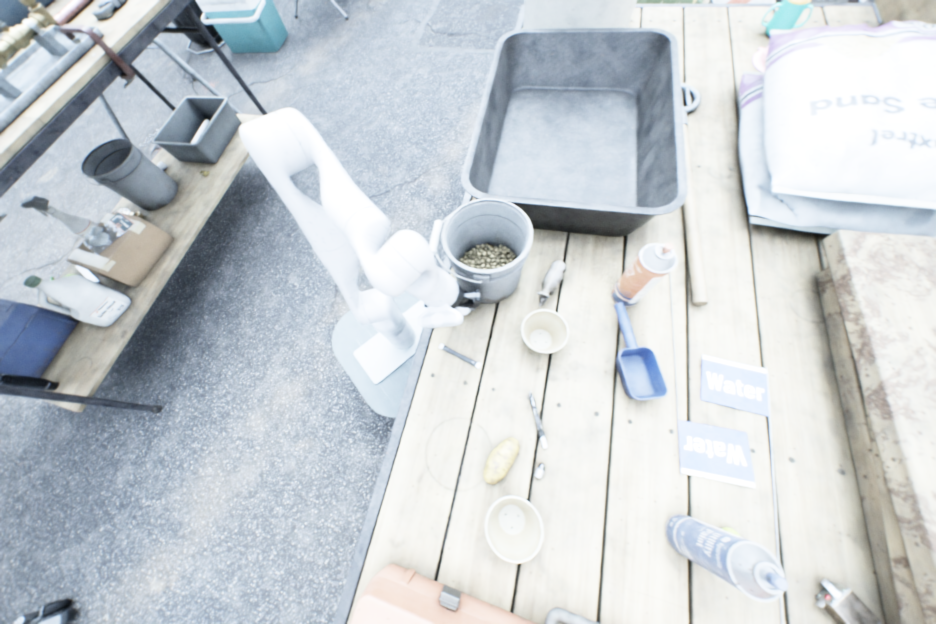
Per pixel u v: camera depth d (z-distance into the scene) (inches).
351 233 18.36
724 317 28.04
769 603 20.63
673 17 45.11
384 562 23.85
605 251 31.93
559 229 32.79
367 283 61.96
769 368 26.08
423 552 23.82
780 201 29.12
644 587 21.64
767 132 28.83
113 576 47.08
